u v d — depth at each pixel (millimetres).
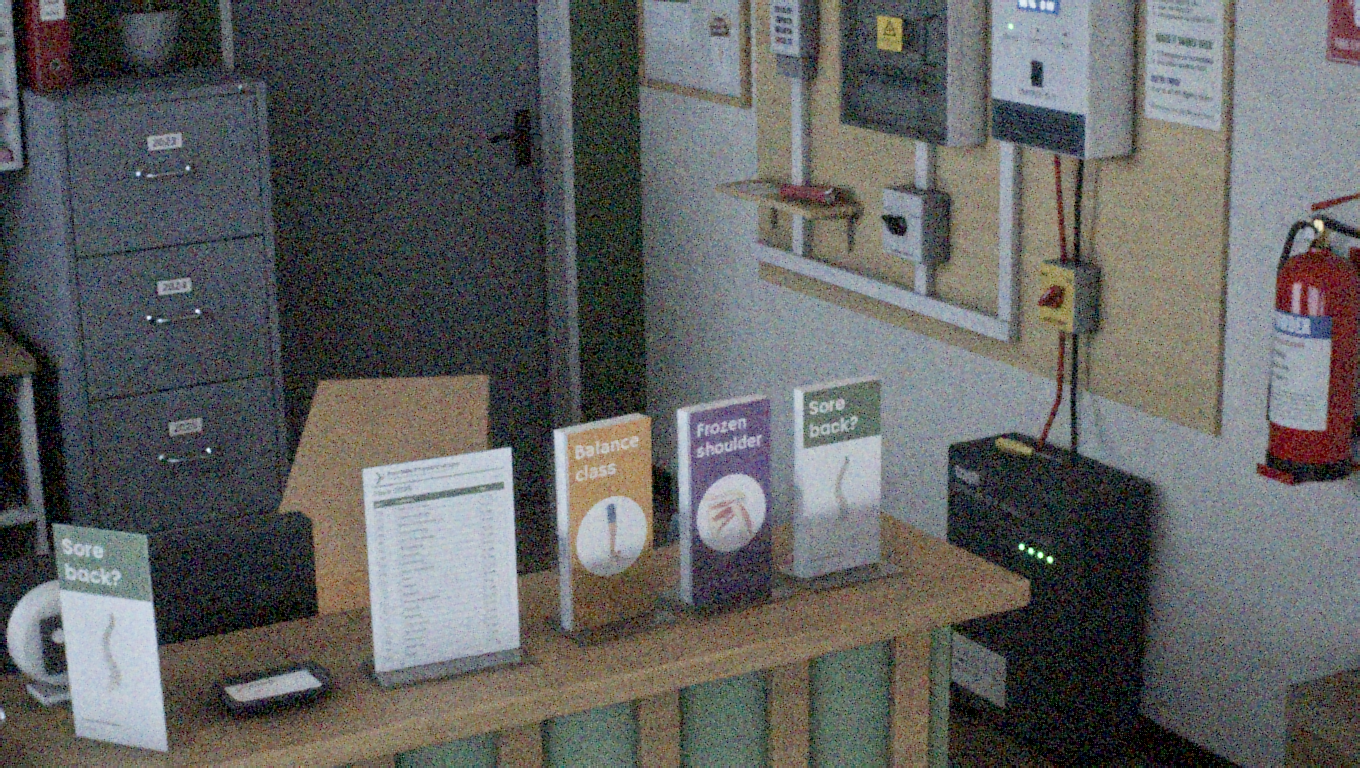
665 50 5761
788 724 2411
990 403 4763
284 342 5735
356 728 2039
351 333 5821
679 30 5679
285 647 2236
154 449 4839
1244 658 4150
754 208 5513
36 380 5084
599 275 6014
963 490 4534
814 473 2369
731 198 5604
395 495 2118
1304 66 3790
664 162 5884
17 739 2015
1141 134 4176
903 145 4878
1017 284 4578
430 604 2159
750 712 2402
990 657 4530
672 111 5806
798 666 2400
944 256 4778
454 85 5808
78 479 4838
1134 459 4362
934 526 5018
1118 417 4388
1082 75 4117
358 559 3026
